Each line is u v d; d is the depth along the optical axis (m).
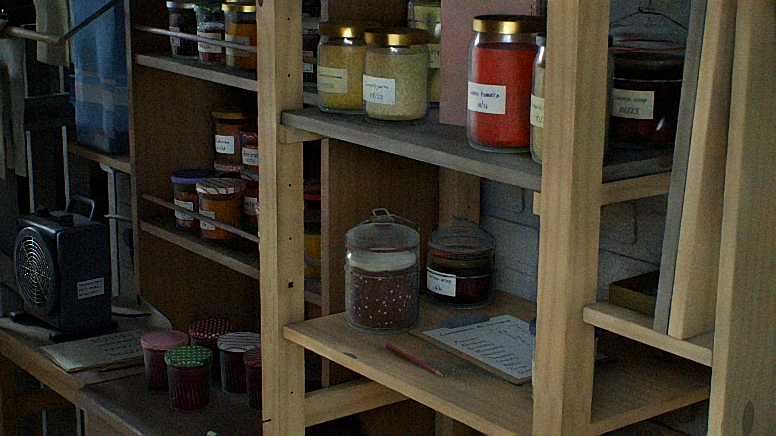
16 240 2.849
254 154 2.405
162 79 2.458
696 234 1.317
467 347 1.817
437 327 1.897
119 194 3.121
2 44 2.670
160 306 2.548
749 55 1.240
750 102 1.253
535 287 2.052
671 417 1.874
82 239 2.758
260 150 1.886
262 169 1.889
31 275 2.821
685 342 1.348
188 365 2.363
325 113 1.825
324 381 2.062
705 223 1.321
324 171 1.984
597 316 1.440
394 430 2.152
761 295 1.322
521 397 1.656
